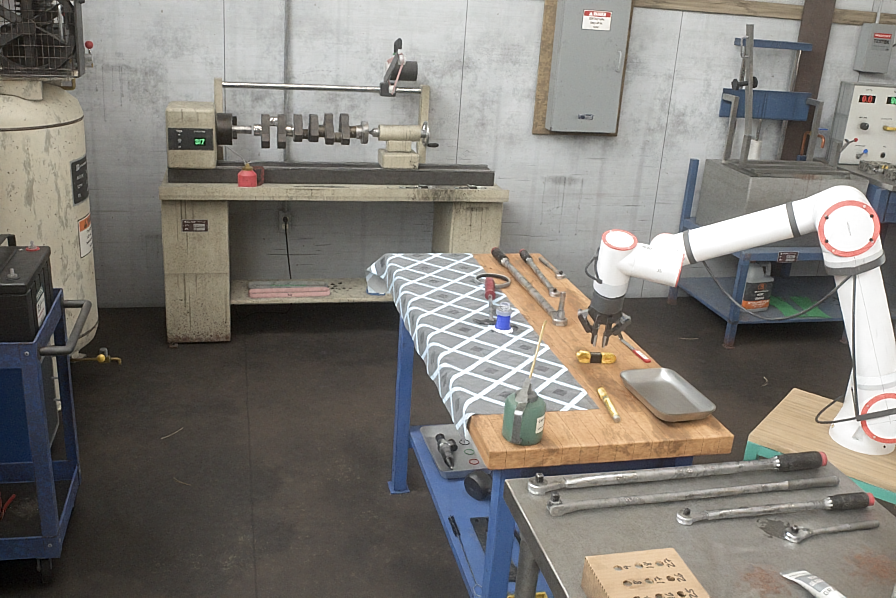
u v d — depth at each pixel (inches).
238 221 179.94
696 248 78.05
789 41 193.33
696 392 77.56
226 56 167.97
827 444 78.81
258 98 172.14
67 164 129.65
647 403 75.43
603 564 51.86
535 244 196.96
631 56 186.35
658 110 192.16
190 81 168.09
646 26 184.72
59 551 95.92
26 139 122.95
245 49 168.31
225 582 101.97
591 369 84.01
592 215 197.60
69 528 109.38
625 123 191.50
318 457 130.07
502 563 75.25
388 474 126.92
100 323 172.09
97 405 140.37
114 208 173.31
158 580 101.38
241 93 171.06
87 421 135.26
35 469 91.69
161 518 112.92
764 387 163.99
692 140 196.59
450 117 182.25
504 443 69.37
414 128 165.92
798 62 189.49
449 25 175.46
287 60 169.72
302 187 156.81
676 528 59.68
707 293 194.58
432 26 174.78
